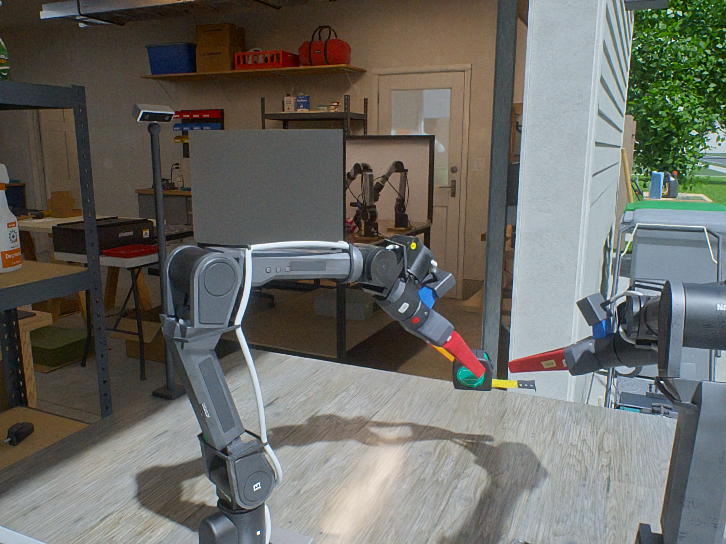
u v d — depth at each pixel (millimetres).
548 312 1767
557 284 1742
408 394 1416
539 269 1755
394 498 995
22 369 1829
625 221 3457
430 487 1028
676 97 9011
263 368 1577
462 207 5296
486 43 4972
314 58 5294
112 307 5133
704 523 543
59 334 3981
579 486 1033
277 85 5850
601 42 1614
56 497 992
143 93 6549
